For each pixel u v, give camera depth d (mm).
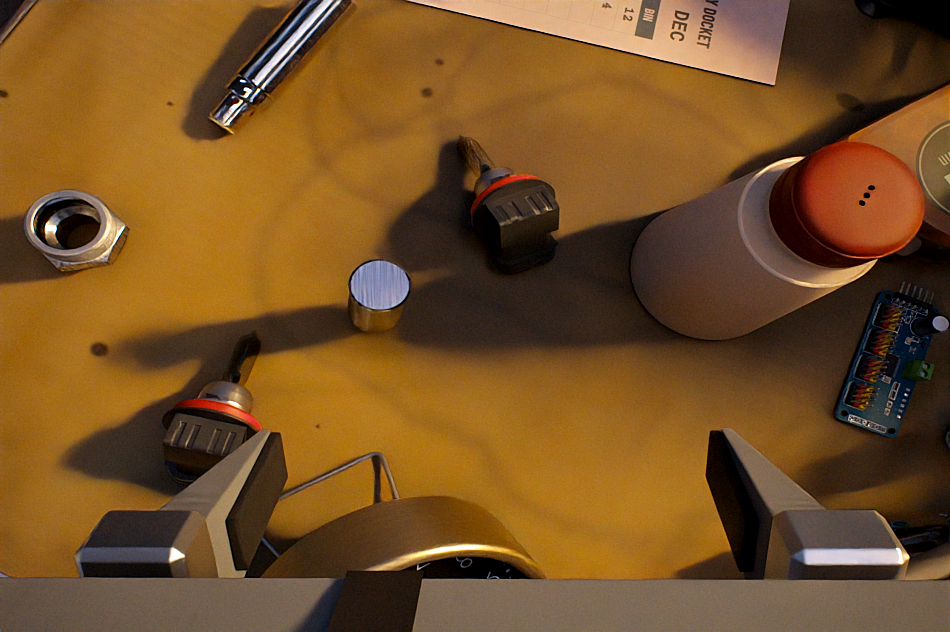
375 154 341
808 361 350
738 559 143
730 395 343
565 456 331
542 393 334
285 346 324
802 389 348
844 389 347
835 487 343
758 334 349
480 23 357
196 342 320
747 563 142
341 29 349
